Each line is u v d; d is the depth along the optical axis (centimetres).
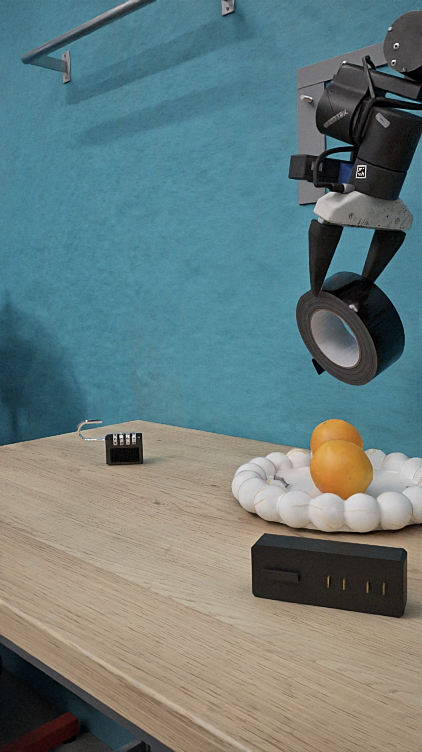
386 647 47.5
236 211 114.8
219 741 38.7
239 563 63.0
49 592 57.9
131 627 51.3
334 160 75.8
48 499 84.7
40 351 163.5
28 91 155.3
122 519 76.3
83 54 139.6
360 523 67.6
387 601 51.8
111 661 46.6
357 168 71.8
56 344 158.2
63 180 149.3
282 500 70.6
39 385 165.5
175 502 82.0
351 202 71.3
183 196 123.4
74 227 148.3
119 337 141.1
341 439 82.0
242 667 45.4
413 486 71.4
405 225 76.2
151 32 124.8
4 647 194.0
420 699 41.4
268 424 114.8
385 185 70.8
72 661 49.3
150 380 135.5
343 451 72.2
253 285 113.9
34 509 80.8
